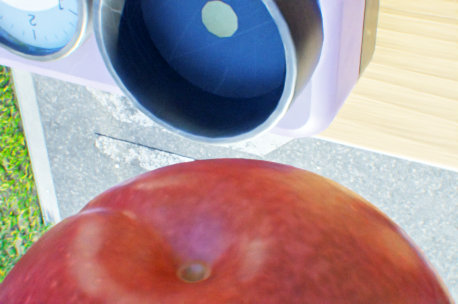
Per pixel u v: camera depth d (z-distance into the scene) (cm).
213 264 8.4
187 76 34.7
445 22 36.1
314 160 143.7
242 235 8.3
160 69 34.3
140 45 33.9
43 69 38.3
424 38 36.9
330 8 30.3
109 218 8.6
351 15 32.1
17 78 165.2
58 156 172.9
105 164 167.9
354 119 41.0
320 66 31.8
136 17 33.6
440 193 136.1
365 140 41.4
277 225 8.3
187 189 8.8
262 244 8.1
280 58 32.2
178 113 33.4
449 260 143.0
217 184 8.8
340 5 30.6
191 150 155.3
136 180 9.2
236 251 8.2
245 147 148.9
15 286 8.4
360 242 8.5
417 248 9.4
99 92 157.2
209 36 33.1
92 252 8.1
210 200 8.7
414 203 139.5
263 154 147.9
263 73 32.9
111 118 159.8
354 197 9.4
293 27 28.5
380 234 8.9
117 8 32.0
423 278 8.8
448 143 39.4
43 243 8.8
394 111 39.7
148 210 8.7
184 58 34.3
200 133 32.8
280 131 34.4
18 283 8.4
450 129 38.9
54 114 166.3
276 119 30.6
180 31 33.6
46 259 8.3
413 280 8.6
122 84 33.0
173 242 8.6
